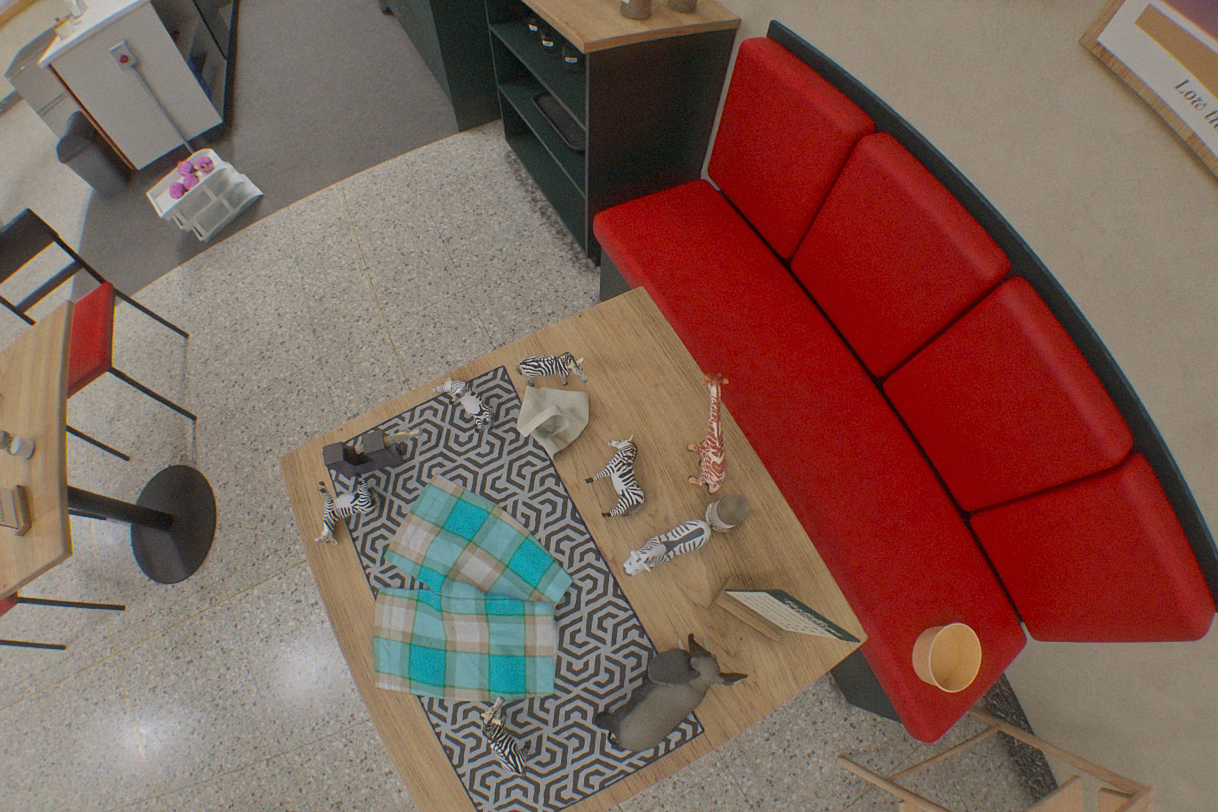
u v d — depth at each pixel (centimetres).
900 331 93.8
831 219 97.3
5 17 190.8
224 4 265.6
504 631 60.0
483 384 74.3
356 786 104.6
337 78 225.0
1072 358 61.8
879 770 111.6
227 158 198.4
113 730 97.8
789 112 91.4
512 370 75.5
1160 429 54.0
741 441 72.7
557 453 70.7
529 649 59.6
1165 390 51.5
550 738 55.3
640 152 130.3
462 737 54.6
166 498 129.4
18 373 69.9
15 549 55.4
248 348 155.7
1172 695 56.3
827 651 60.9
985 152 66.5
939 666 83.3
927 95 70.7
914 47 67.1
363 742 110.1
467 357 157.8
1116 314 56.2
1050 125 53.2
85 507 91.3
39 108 167.6
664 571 64.9
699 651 53.3
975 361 78.4
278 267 170.3
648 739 47.0
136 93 152.9
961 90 64.1
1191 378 46.5
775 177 106.6
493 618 59.5
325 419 146.9
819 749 114.9
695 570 65.1
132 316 159.4
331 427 146.0
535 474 69.3
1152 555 52.2
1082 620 69.2
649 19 95.0
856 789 109.5
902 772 95.1
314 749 107.4
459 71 175.2
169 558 122.3
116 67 136.0
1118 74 38.3
